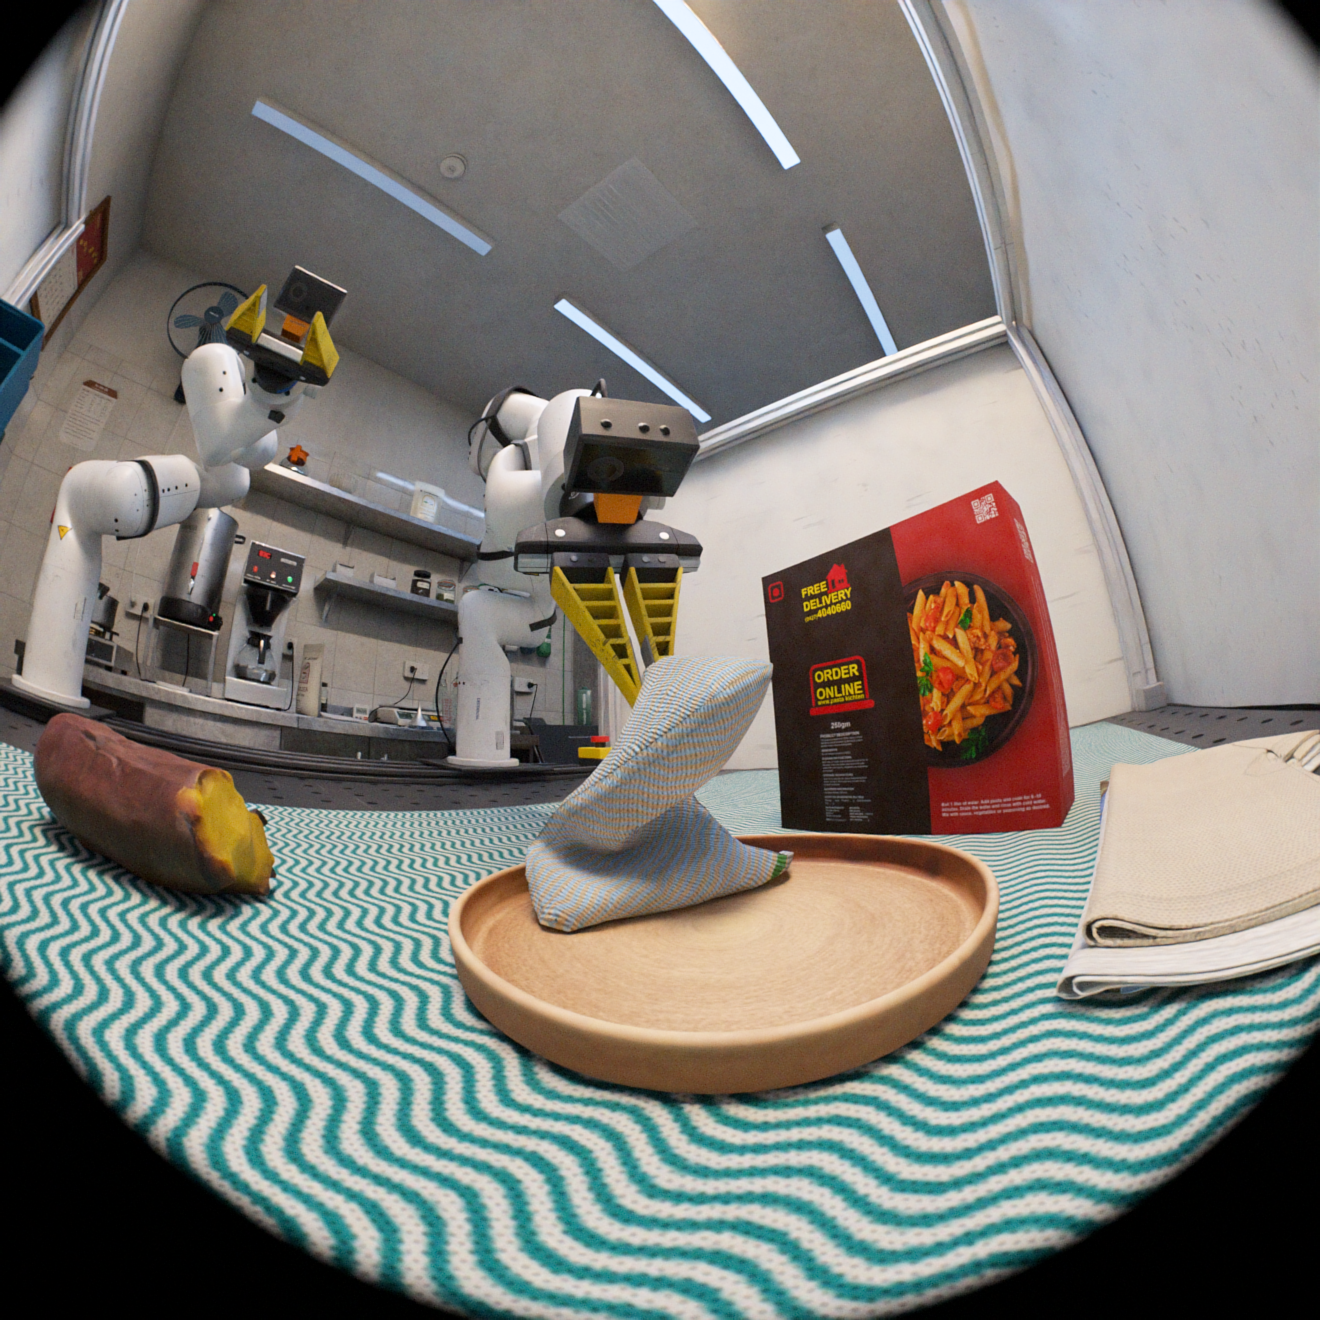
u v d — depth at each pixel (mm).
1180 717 308
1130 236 246
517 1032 67
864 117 1168
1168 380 292
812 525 949
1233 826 66
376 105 951
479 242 1564
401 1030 64
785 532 977
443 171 1252
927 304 2001
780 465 1032
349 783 463
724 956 117
